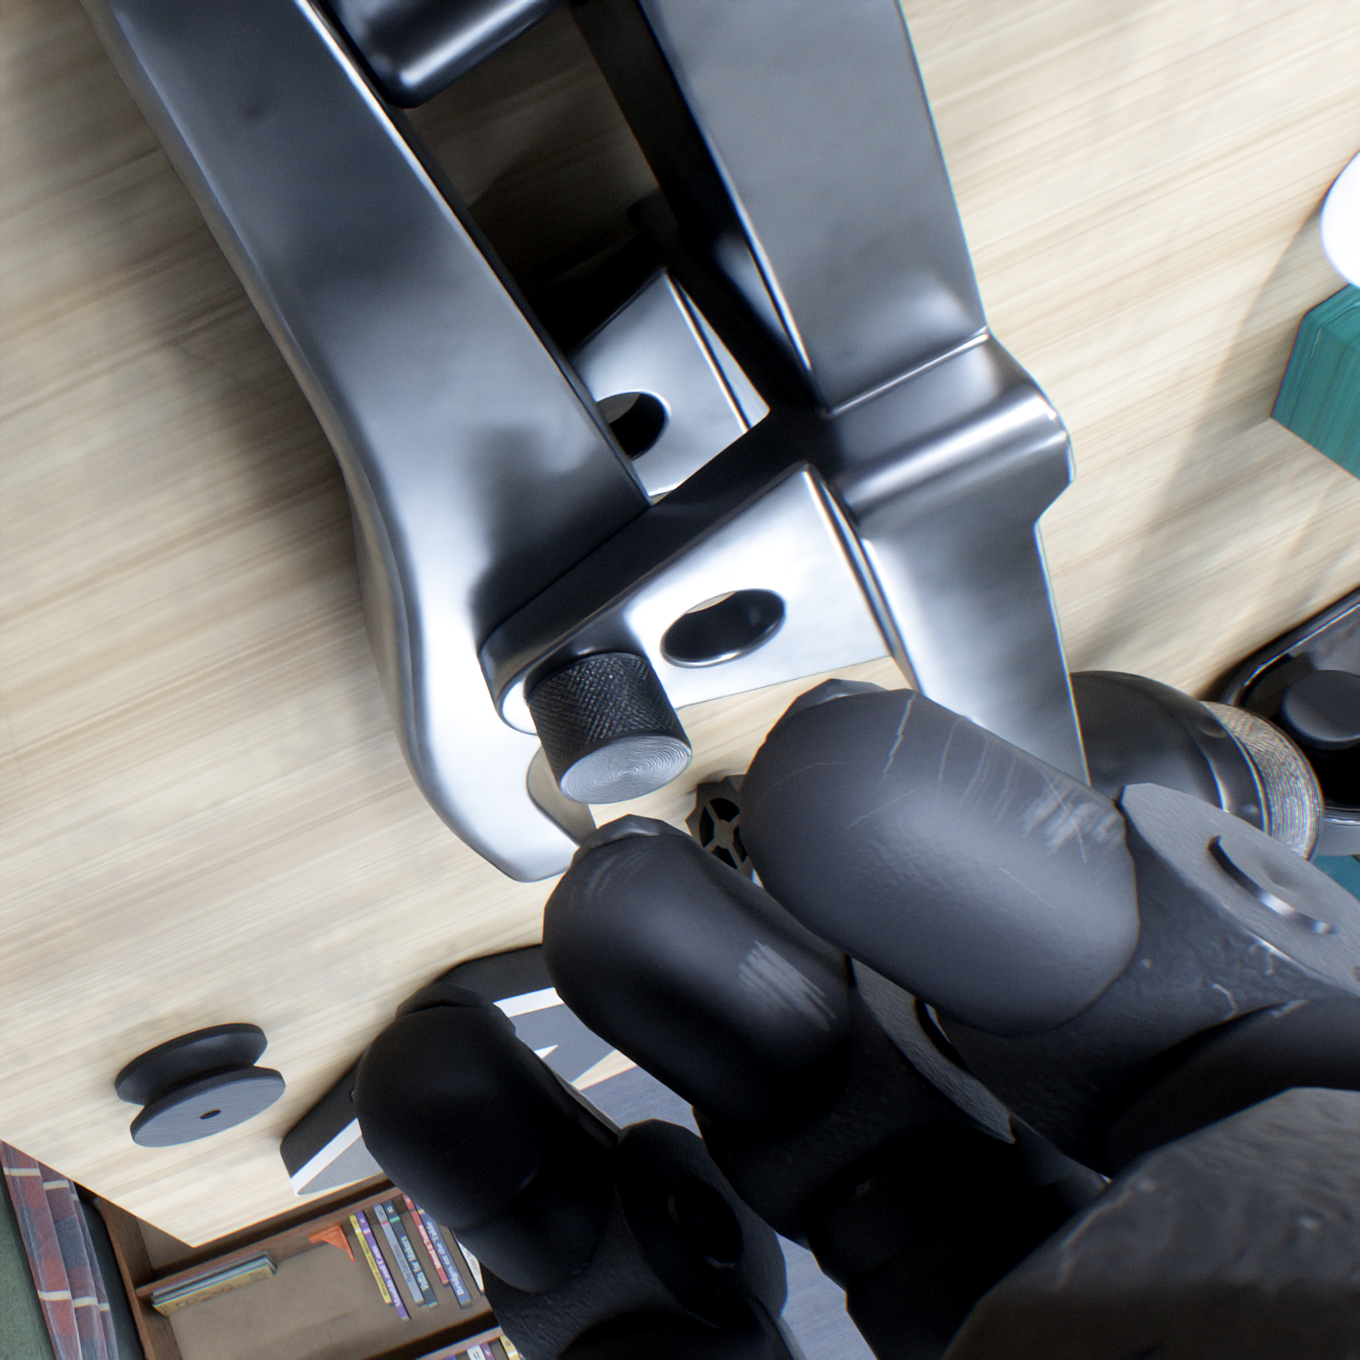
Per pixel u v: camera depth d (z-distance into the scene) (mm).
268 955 271
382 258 90
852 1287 66
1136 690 258
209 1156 401
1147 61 136
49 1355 2081
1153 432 210
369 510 114
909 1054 65
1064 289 167
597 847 83
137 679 173
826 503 102
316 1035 329
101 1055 290
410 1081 81
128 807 200
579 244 133
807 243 85
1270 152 156
